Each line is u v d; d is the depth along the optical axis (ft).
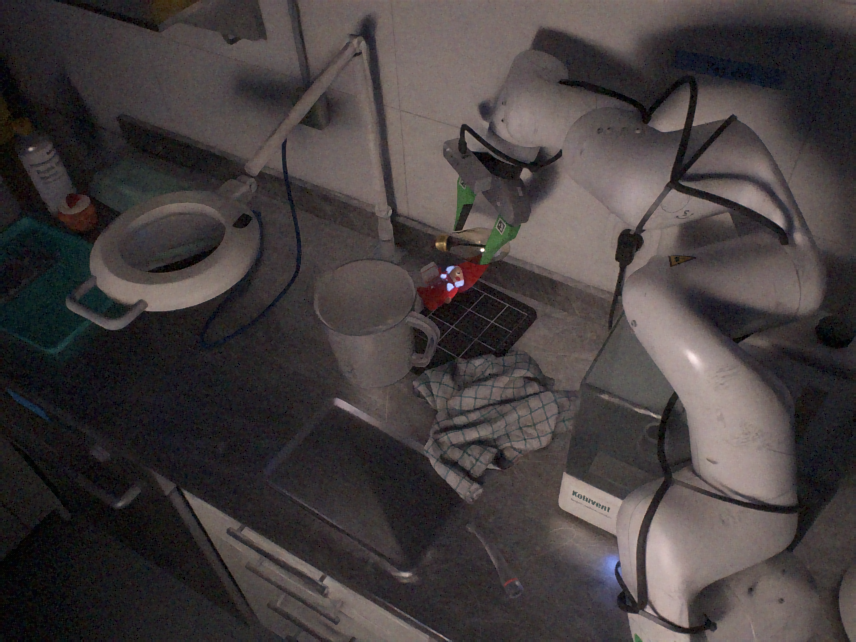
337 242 4.761
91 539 6.630
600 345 4.114
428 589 3.229
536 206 3.939
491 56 3.455
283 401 3.932
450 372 3.919
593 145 2.306
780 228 1.999
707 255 2.026
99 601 6.250
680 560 1.949
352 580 3.268
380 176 4.137
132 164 5.168
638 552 1.989
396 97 3.937
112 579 6.375
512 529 3.402
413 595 3.214
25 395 4.227
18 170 5.406
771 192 2.083
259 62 4.312
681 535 1.956
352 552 3.355
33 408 4.337
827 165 2.972
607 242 3.807
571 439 3.713
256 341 4.221
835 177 2.988
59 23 5.104
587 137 2.354
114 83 5.248
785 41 2.742
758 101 2.944
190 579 5.587
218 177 5.241
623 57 3.117
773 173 2.083
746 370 1.874
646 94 3.175
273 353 4.157
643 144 2.127
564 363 4.038
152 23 3.272
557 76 2.974
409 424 3.807
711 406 1.926
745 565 2.033
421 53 3.655
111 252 2.881
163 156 5.436
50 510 6.442
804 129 2.923
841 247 3.180
